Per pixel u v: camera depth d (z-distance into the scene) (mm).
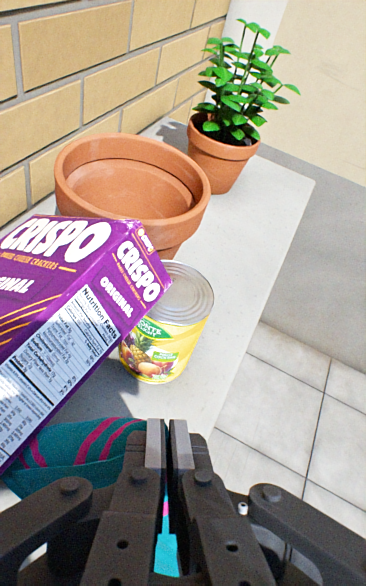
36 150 478
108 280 261
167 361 356
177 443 131
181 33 702
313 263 1156
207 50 534
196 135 567
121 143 423
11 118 415
